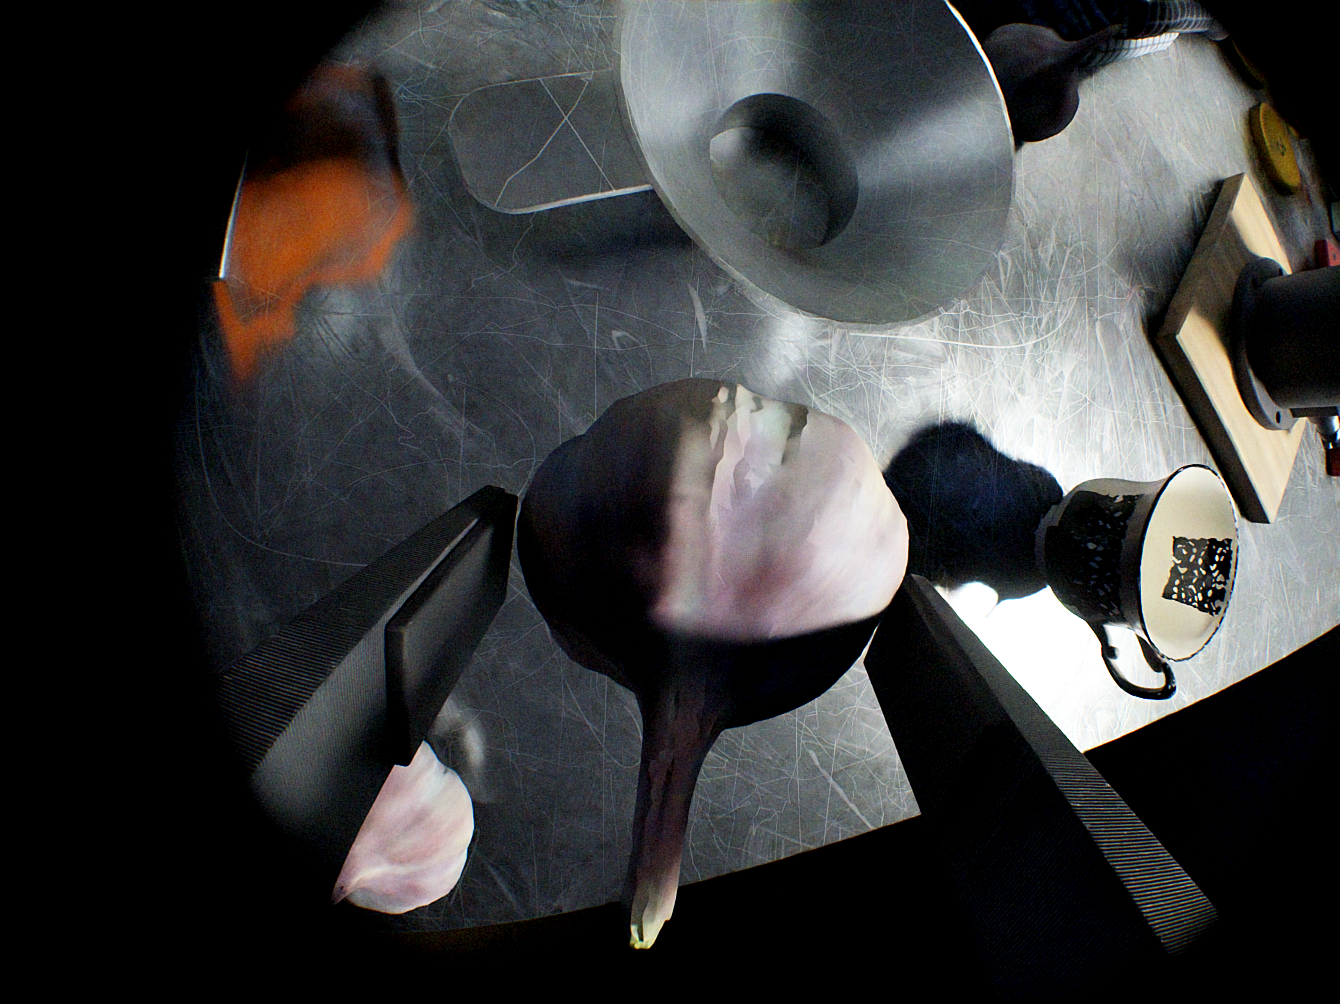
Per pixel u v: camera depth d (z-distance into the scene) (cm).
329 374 15.4
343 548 15.6
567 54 17.9
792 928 121.7
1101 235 29.8
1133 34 23.4
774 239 21.4
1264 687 118.8
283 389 14.8
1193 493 23.6
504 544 7.2
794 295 15.4
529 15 17.3
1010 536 27.0
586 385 18.6
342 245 15.3
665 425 6.4
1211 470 22.2
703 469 6.2
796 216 21.8
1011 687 6.2
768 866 117.6
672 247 19.7
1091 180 29.4
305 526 15.2
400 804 13.3
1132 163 31.2
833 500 6.5
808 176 22.0
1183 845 133.2
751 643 6.5
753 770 21.5
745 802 21.4
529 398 17.9
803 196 21.9
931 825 6.1
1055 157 28.2
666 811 5.6
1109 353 30.0
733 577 6.2
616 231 18.9
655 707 6.3
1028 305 27.2
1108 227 30.0
